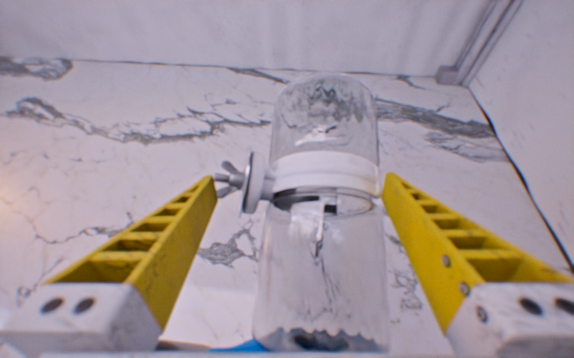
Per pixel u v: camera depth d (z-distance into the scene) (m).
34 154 0.521
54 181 0.477
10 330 0.054
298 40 0.644
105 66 0.740
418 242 0.090
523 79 0.487
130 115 0.596
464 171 0.477
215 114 0.594
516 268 0.071
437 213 0.095
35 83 0.688
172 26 0.653
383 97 0.626
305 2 0.573
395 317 0.329
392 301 0.340
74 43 0.724
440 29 0.584
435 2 0.546
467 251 0.071
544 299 0.057
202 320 0.330
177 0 0.600
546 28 0.443
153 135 0.552
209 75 0.701
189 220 0.097
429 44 0.614
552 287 0.059
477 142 0.524
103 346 0.057
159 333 0.075
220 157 0.509
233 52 0.688
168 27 0.657
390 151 0.512
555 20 0.428
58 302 0.059
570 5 0.404
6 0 0.647
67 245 0.397
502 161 0.491
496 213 0.421
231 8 0.598
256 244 0.393
